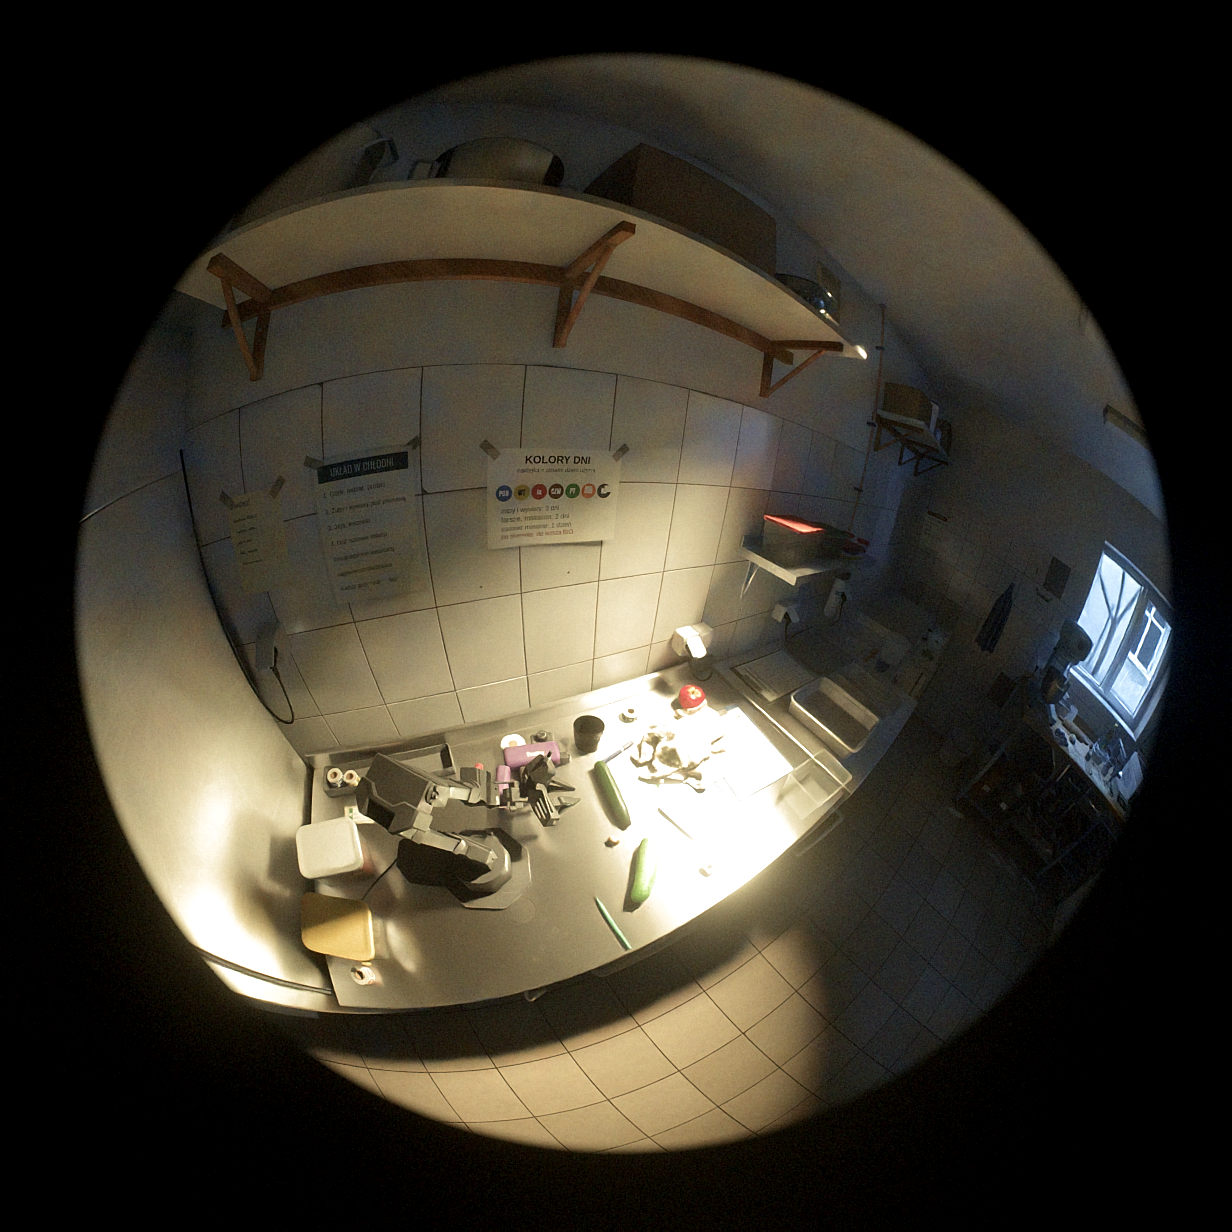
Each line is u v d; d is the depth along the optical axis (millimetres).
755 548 1070
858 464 1256
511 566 734
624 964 448
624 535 843
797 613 1402
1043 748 953
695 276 436
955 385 1174
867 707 1013
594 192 293
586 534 785
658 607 1023
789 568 947
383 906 391
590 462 705
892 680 1445
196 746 197
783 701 1132
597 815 724
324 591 526
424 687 753
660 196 250
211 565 330
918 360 1175
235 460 298
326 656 578
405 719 761
